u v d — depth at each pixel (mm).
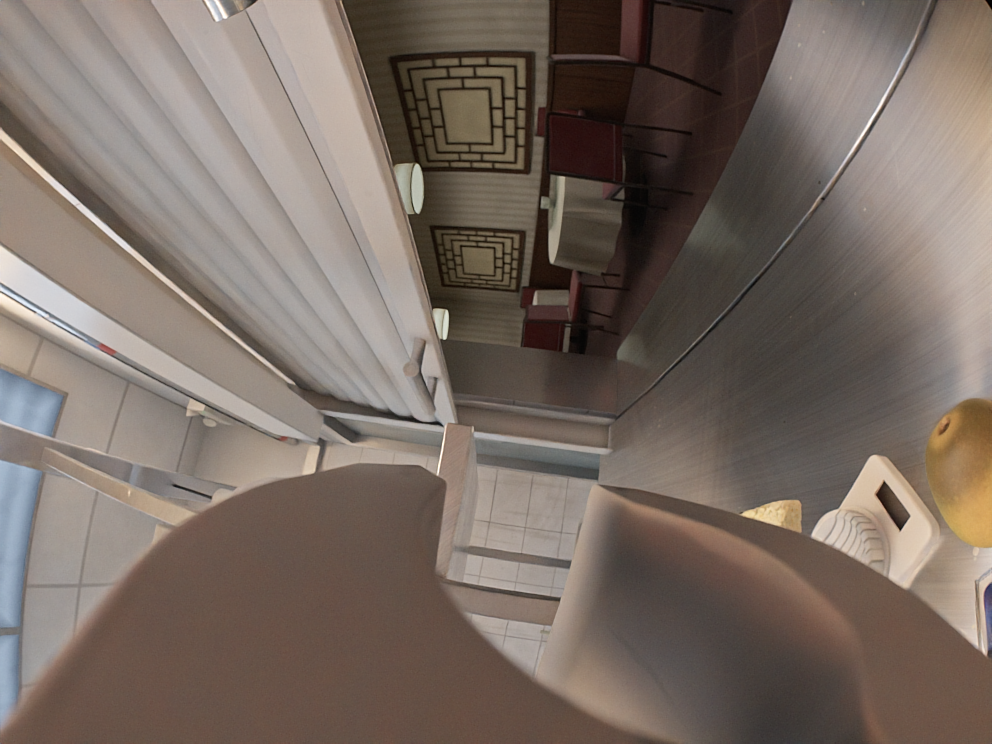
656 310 693
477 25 2469
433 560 60
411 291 416
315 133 255
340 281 457
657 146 2199
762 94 251
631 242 3019
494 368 1035
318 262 436
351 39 178
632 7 1124
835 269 204
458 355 1069
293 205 337
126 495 444
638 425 760
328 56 173
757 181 310
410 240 367
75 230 366
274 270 492
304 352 812
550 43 2433
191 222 420
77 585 1588
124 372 1734
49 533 1445
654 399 684
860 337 179
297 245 416
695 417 501
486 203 4693
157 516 423
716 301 445
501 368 1031
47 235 330
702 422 477
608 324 3788
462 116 3491
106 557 1802
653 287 2480
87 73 199
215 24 162
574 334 5889
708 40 1138
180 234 464
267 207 357
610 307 3738
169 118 254
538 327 4203
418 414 987
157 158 309
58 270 357
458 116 3502
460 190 4576
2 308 1079
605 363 970
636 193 2701
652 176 2380
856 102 119
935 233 83
